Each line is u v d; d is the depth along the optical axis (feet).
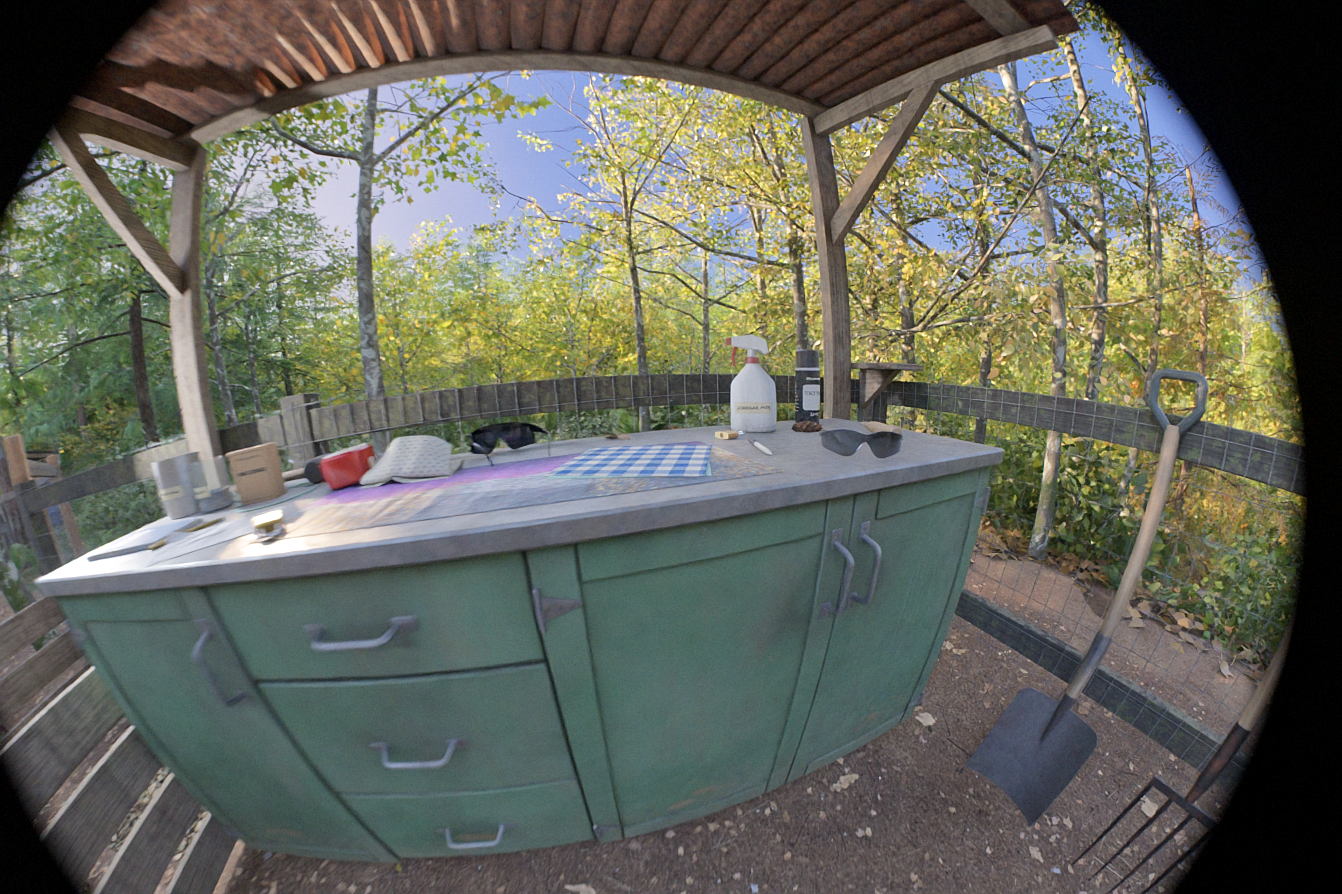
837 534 1.576
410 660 1.287
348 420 2.672
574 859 2.017
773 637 1.695
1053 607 3.510
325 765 1.331
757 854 1.928
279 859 1.518
